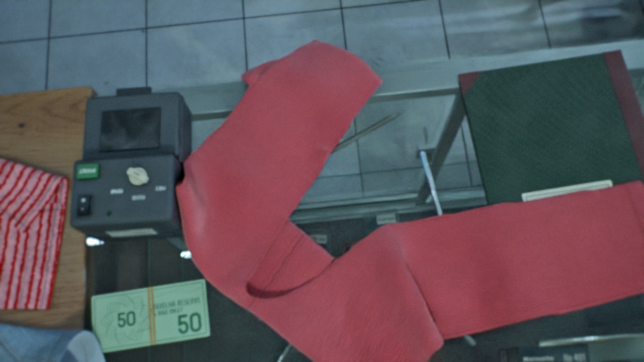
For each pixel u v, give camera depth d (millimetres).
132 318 731
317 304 720
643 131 763
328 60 829
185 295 737
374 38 1863
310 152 788
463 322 712
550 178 749
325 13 1896
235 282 719
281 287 735
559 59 798
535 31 1852
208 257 734
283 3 1912
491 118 776
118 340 723
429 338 673
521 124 772
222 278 726
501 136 768
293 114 805
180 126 751
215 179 775
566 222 727
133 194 689
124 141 732
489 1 1890
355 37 1866
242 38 1879
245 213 755
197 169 767
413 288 694
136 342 722
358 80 808
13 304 743
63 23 1917
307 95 808
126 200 687
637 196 735
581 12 1867
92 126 742
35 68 1870
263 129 797
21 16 1930
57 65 1871
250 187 764
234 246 747
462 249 738
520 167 754
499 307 706
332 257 738
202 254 729
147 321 729
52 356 700
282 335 708
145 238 752
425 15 1882
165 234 738
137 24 1906
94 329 728
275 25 1889
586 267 710
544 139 765
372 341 709
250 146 790
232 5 1916
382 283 710
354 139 793
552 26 1855
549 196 740
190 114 801
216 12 1910
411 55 1841
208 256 734
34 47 1893
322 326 710
